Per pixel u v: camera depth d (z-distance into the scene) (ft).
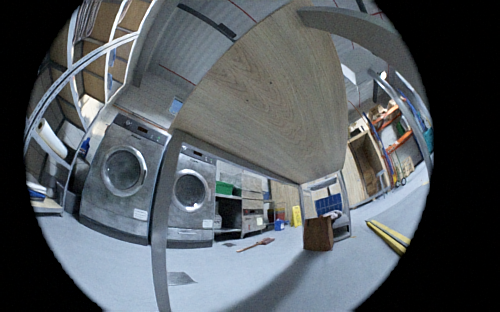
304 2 0.276
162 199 1.111
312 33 0.501
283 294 0.734
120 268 0.740
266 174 2.829
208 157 6.292
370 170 6.744
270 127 1.571
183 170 4.885
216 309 0.534
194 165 5.518
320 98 1.065
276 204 12.437
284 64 0.826
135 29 1.834
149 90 8.198
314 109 1.220
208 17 5.251
